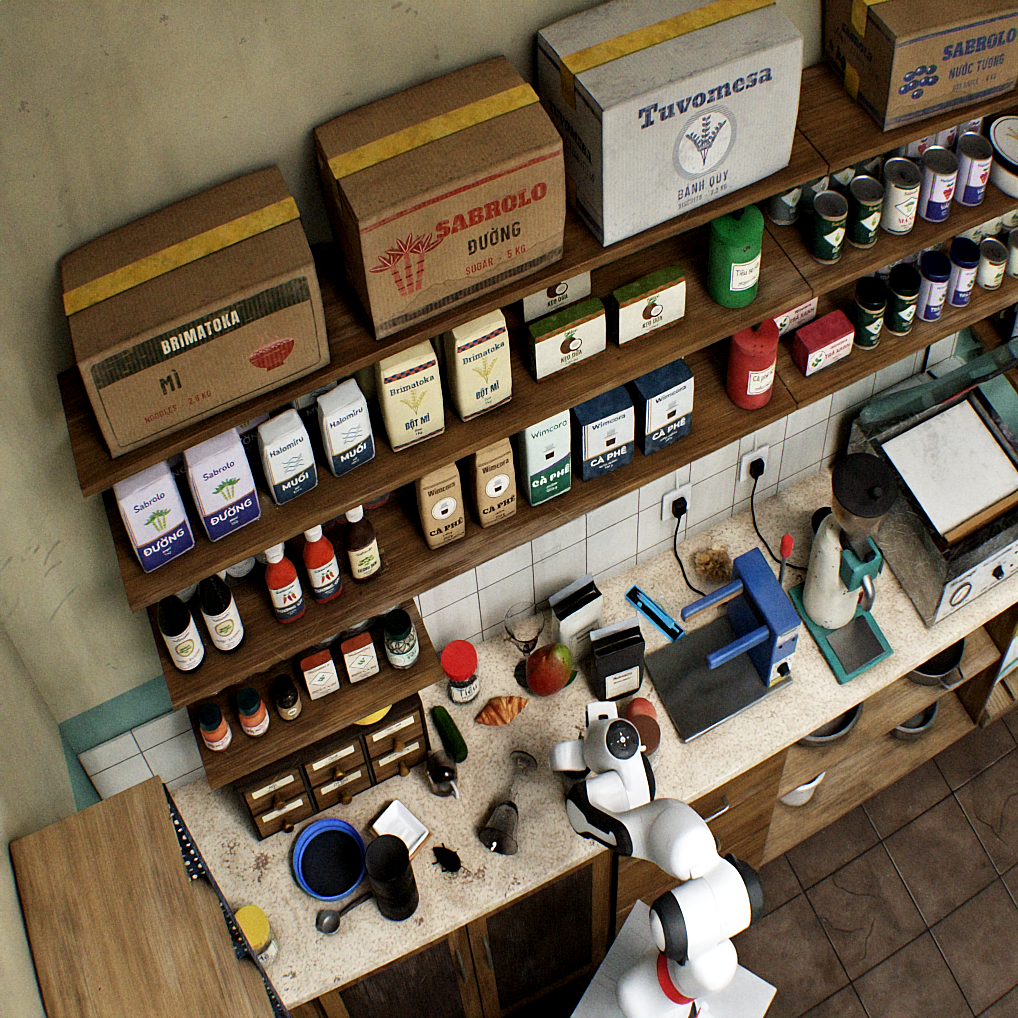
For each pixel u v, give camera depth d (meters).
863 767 3.777
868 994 3.490
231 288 1.863
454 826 2.953
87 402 2.038
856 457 2.854
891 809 3.808
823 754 3.428
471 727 3.093
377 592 2.500
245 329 1.916
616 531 3.177
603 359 2.394
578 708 3.103
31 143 1.807
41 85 1.753
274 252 1.899
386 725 2.872
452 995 3.155
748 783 3.117
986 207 2.582
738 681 3.082
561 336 2.313
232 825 2.982
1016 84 2.374
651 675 3.110
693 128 2.064
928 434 3.202
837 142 2.277
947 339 3.326
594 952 3.413
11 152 1.799
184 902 1.792
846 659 3.090
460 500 2.477
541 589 3.191
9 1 1.636
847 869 3.714
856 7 2.224
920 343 2.769
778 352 2.774
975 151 2.513
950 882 3.653
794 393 2.708
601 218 2.107
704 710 3.046
